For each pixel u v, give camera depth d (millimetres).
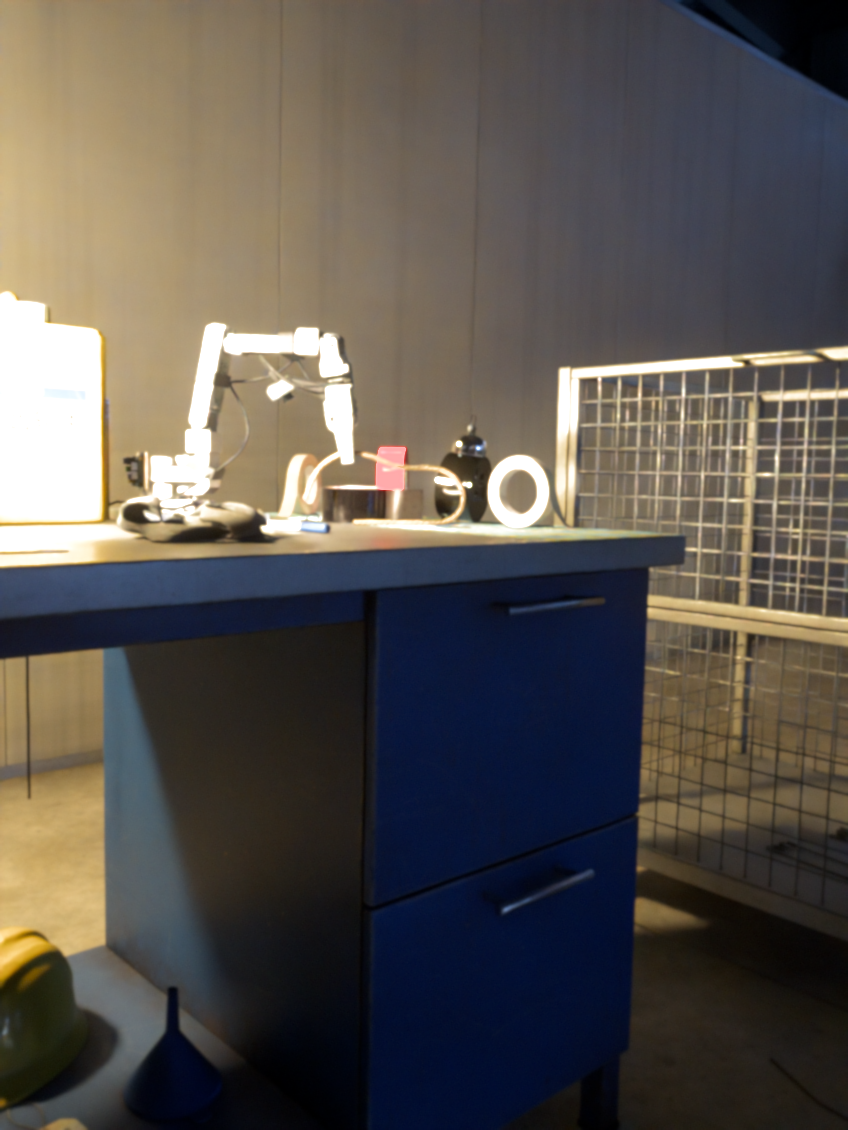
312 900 1133
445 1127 1162
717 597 5508
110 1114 1142
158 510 1049
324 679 1096
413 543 1058
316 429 3607
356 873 1070
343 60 3554
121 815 1487
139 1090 1153
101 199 3008
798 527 6057
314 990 1138
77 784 2922
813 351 1668
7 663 2933
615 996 1372
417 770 1085
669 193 4911
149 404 3166
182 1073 1159
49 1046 1219
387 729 1050
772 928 2078
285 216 3446
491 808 1170
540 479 1368
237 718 1233
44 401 1231
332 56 3521
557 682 1232
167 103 3124
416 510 1422
